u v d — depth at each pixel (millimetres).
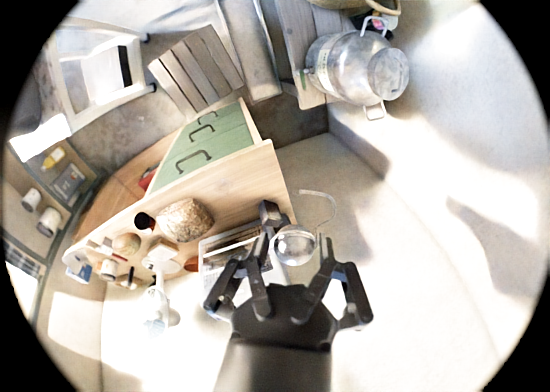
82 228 543
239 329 90
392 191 823
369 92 336
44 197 362
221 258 486
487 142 222
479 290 289
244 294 404
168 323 441
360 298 98
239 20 458
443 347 265
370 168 982
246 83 707
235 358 59
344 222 792
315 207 899
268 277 424
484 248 288
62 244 537
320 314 95
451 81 257
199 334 562
